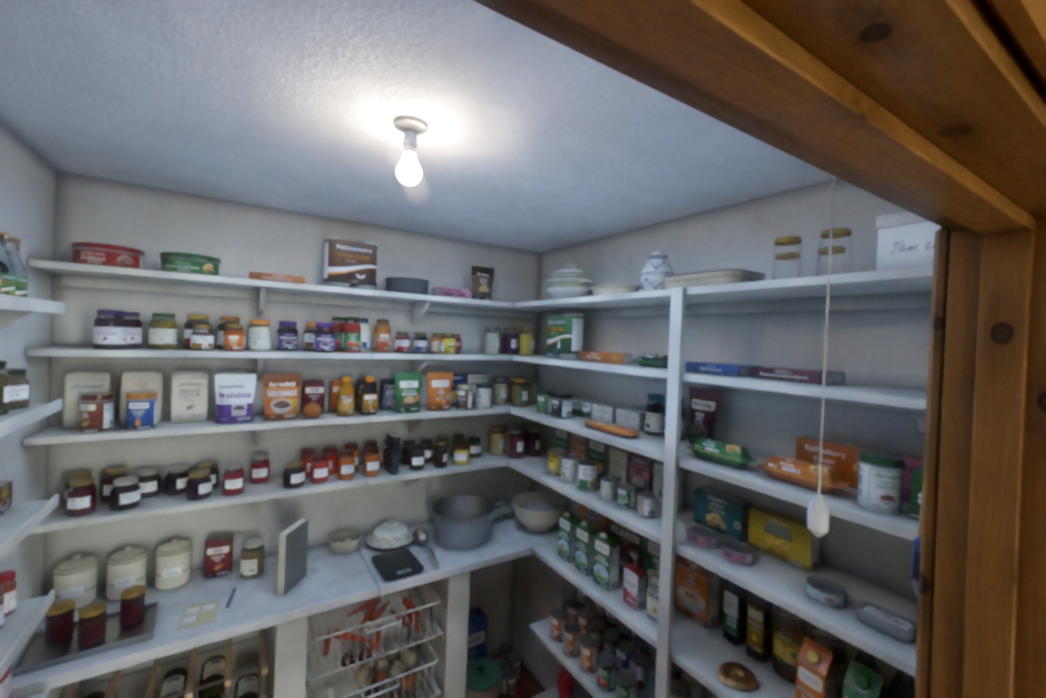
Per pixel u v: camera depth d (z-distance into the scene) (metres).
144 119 1.160
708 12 0.159
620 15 0.162
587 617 2.052
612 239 2.209
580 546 1.949
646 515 1.664
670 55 0.183
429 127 1.133
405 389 2.098
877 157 0.272
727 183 1.441
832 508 1.079
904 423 1.230
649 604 1.634
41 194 1.488
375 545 2.094
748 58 0.183
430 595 2.059
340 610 2.166
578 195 1.615
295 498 2.045
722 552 1.396
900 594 1.224
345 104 1.036
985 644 0.433
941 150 0.287
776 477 1.264
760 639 1.432
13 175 1.305
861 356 1.318
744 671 1.354
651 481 1.853
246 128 1.184
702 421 1.638
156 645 1.410
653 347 1.972
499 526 2.372
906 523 0.993
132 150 1.372
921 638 0.487
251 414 1.777
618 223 1.975
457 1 0.705
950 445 0.465
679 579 1.690
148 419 1.585
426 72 0.897
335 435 2.129
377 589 1.759
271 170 1.489
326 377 2.100
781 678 1.371
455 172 1.436
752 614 1.453
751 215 1.612
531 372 2.723
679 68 0.192
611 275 2.208
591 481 1.940
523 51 0.819
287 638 1.621
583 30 0.188
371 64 0.878
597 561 1.851
